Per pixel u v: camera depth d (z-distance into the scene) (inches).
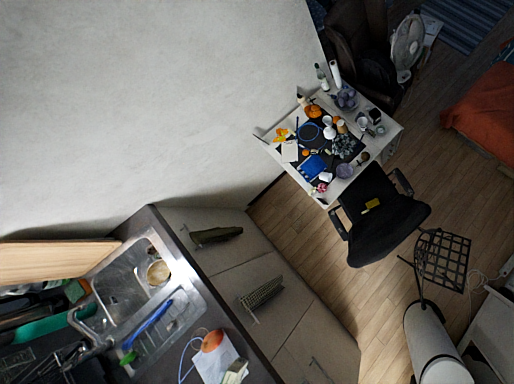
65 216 32.38
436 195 78.20
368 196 58.75
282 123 55.36
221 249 48.48
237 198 66.34
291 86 51.35
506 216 75.97
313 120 55.72
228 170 54.20
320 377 40.81
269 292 45.97
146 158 35.98
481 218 75.62
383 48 74.56
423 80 95.85
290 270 63.29
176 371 33.26
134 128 31.59
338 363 47.41
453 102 92.07
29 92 22.01
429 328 51.73
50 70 22.10
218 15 30.21
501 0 114.30
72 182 30.15
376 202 57.70
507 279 69.16
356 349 56.54
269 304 46.03
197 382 32.85
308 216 75.04
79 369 33.07
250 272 49.60
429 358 42.52
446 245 72.42
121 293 39.14
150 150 35.59
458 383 39.23
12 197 26.38
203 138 42.03
